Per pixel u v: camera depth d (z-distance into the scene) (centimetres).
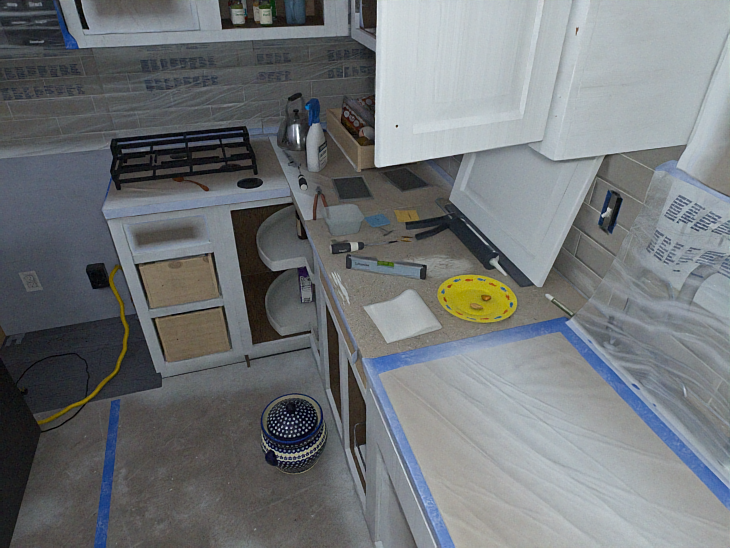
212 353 223.0
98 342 250.2
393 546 146.3
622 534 79.5
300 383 228.1
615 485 86.4
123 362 238.7
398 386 104.9
